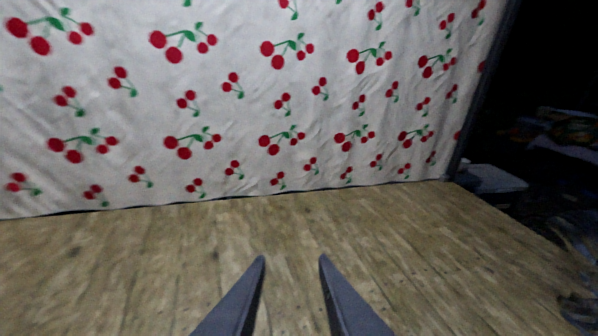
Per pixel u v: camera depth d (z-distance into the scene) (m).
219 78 0.713
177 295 0.542
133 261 0.609
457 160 1.085
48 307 0.496
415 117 0.974
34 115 0.627
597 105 5.423
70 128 0.655
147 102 0.677
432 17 0.824
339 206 0.889
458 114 1.024
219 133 0.779
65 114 0.640
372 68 0.840
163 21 0.618
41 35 0.566
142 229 0.705
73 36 0.580
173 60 0.656
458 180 1.543
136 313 0.501
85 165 0.700
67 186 0.716
